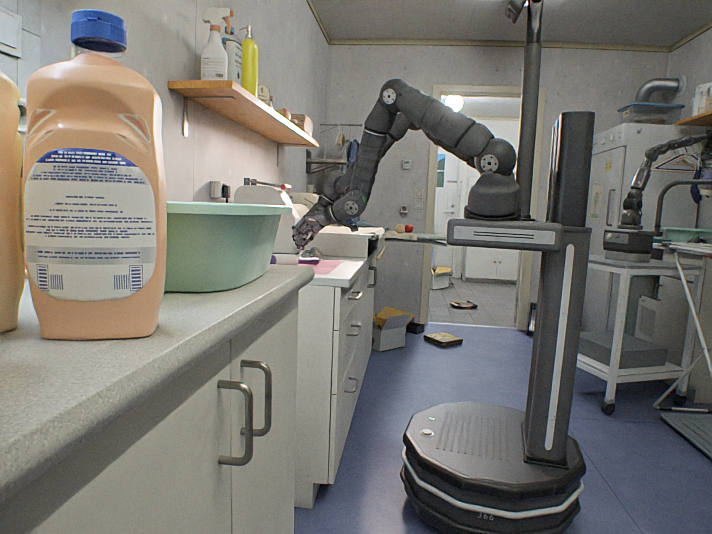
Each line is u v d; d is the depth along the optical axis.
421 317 4.126
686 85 3.377
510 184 1.250
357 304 1.939
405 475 1.567
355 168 1.475
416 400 2.449
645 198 3.209
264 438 0.714
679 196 3.177
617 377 2.310
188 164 1.597
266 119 1.901
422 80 3.887
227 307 0.508
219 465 0.535
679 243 2.327
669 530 1.433
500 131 6.801
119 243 0.354
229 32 1.456
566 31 3.475
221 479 0.543
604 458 1.894
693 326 2.381
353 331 1.843
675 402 2.446
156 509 0.393
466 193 6.973
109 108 0.343
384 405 2.371
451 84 3.862
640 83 3.672
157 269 0.378
